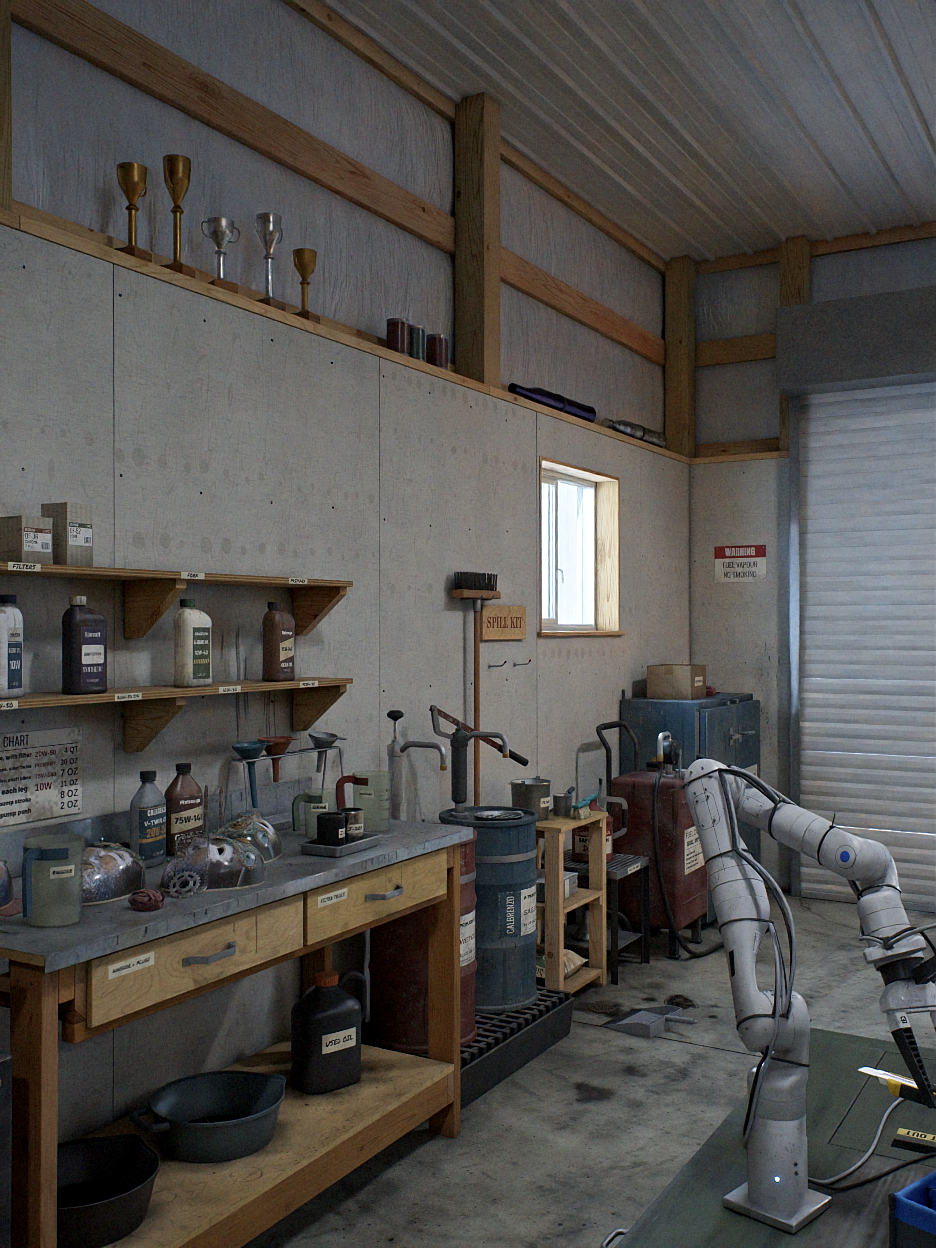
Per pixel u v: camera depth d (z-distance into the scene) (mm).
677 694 5947
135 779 3120
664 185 5823
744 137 5212
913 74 4672
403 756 4238
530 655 5108
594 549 5991
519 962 4112
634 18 4232
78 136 3202
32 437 2836
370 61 4382
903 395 6259
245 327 3504
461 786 4248
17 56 3030
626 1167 3247
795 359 6204
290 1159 2819
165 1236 2469
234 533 3459
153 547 3178
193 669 3078
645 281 6749
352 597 3969
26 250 2824
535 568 5152
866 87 4780
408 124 4596
